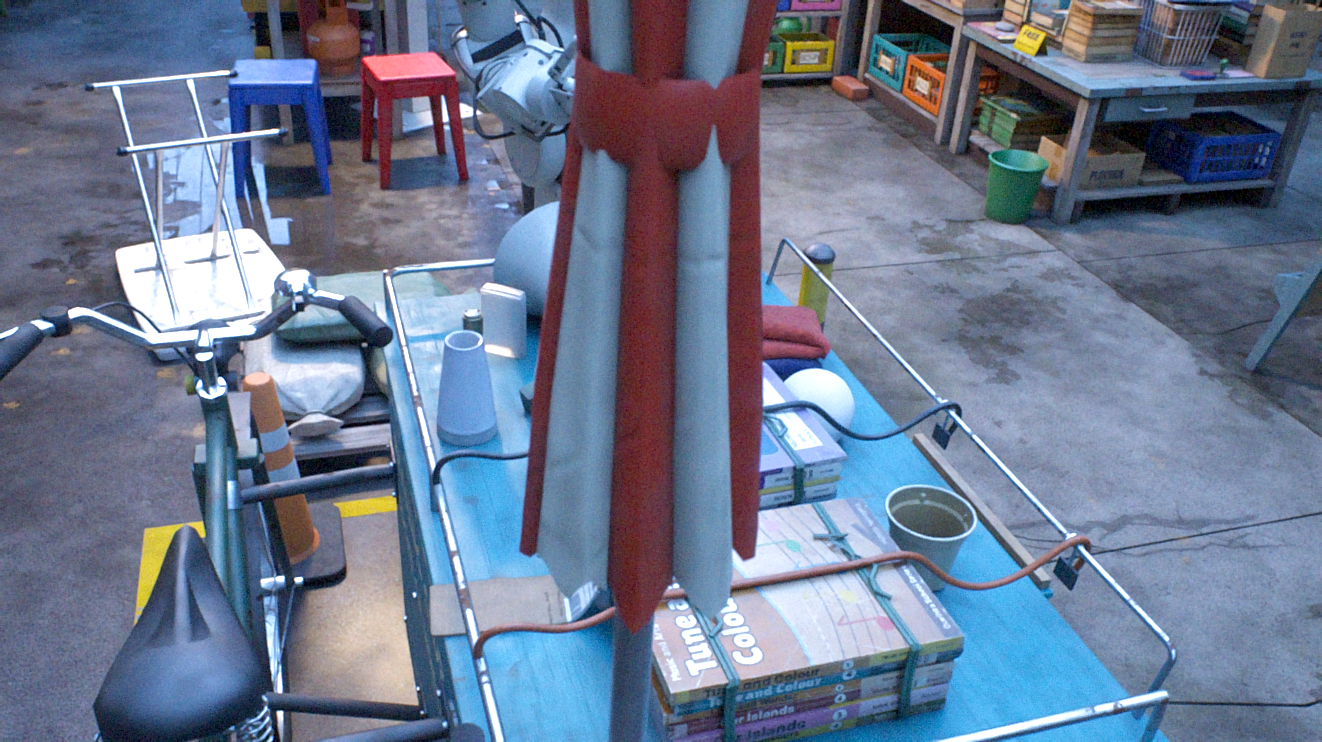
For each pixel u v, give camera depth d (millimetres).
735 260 555
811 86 5975
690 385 558
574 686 1058
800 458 1216
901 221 4474
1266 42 4433
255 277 3707
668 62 482
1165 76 4421
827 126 5426
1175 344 3715
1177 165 4735
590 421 567
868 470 1385
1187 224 4617
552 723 1019
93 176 4399
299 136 4904
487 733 1005
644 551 585
